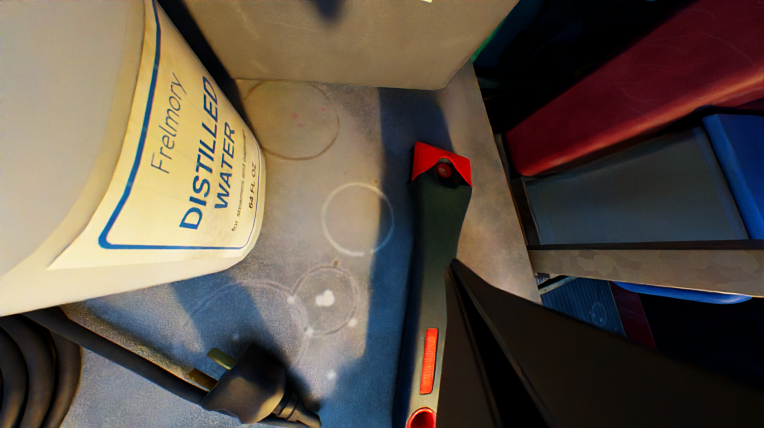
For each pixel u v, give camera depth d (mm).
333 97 188
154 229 62
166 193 64
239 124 114
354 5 123
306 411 129
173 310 127
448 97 233
